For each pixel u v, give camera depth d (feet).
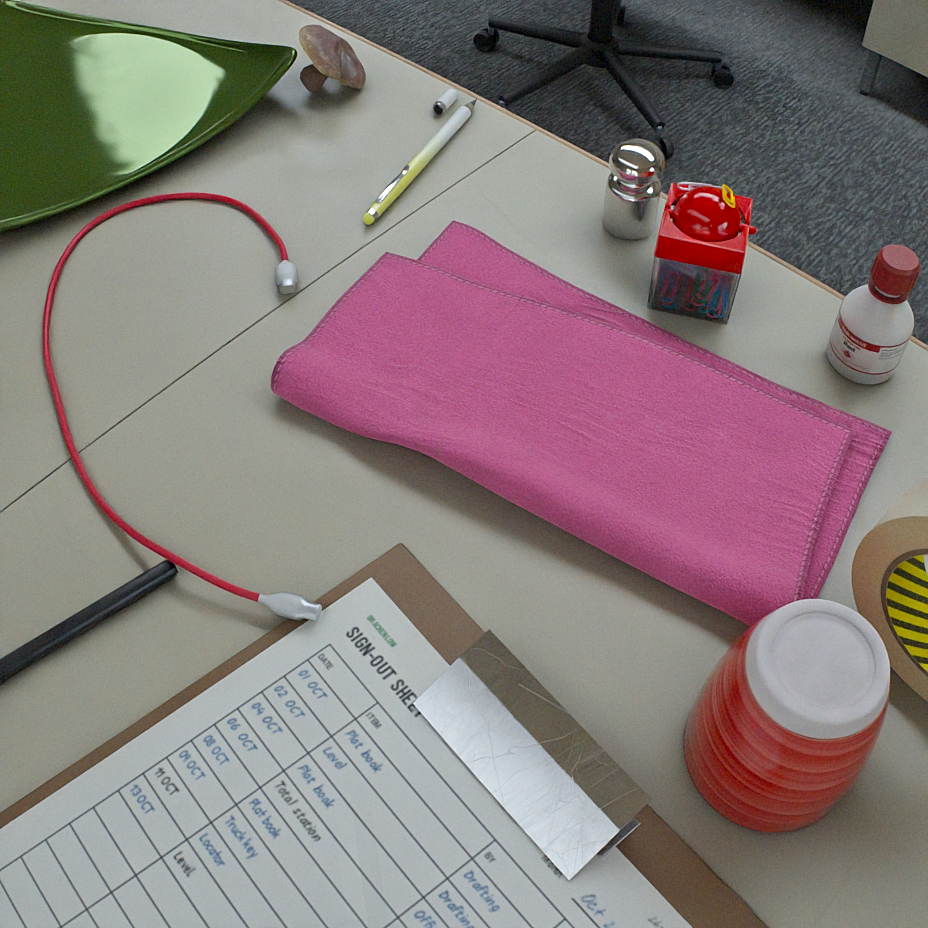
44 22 2.451
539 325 1.803
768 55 8.176
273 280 1.922
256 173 2.122
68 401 1.737
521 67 7.962
